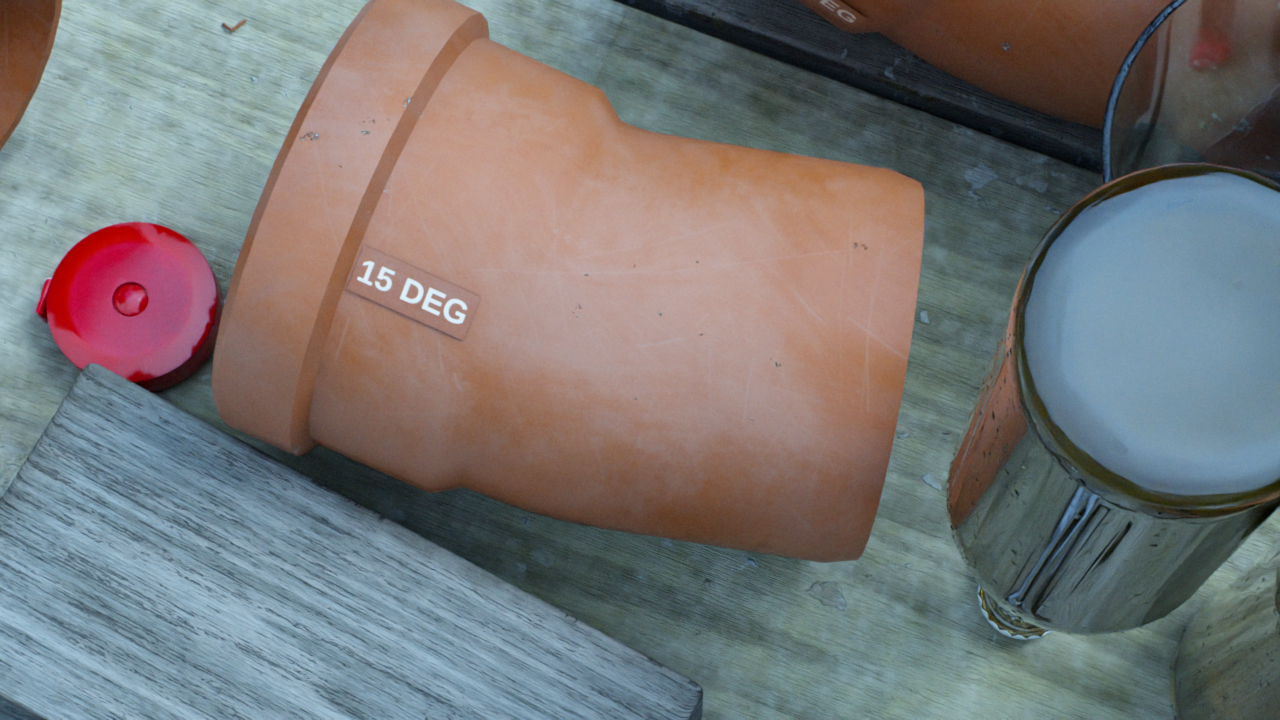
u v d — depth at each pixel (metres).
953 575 0.660
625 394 0.567
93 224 0.689
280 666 0.611
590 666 0.610
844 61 0.697
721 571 0.661
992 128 0.700
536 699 0.608
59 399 0.676
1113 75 0.617
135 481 0.624
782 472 0.574
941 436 0.669
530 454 0.581
